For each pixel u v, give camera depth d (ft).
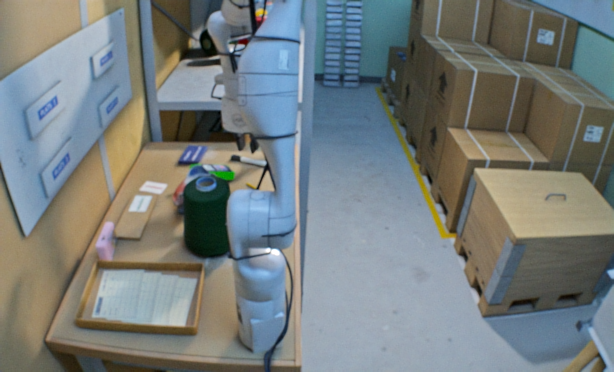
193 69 6.011
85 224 3.401
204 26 8.036
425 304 7.075
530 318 6.672
